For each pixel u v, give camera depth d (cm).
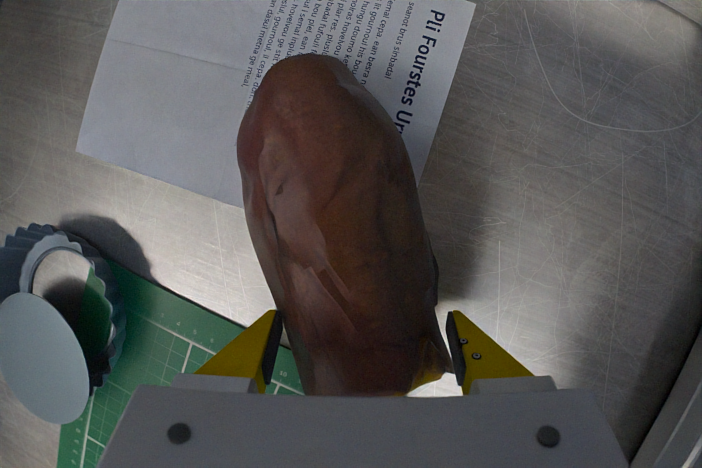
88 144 20.3
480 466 8.9
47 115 20.3
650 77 17.8
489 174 19.0
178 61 19.4
